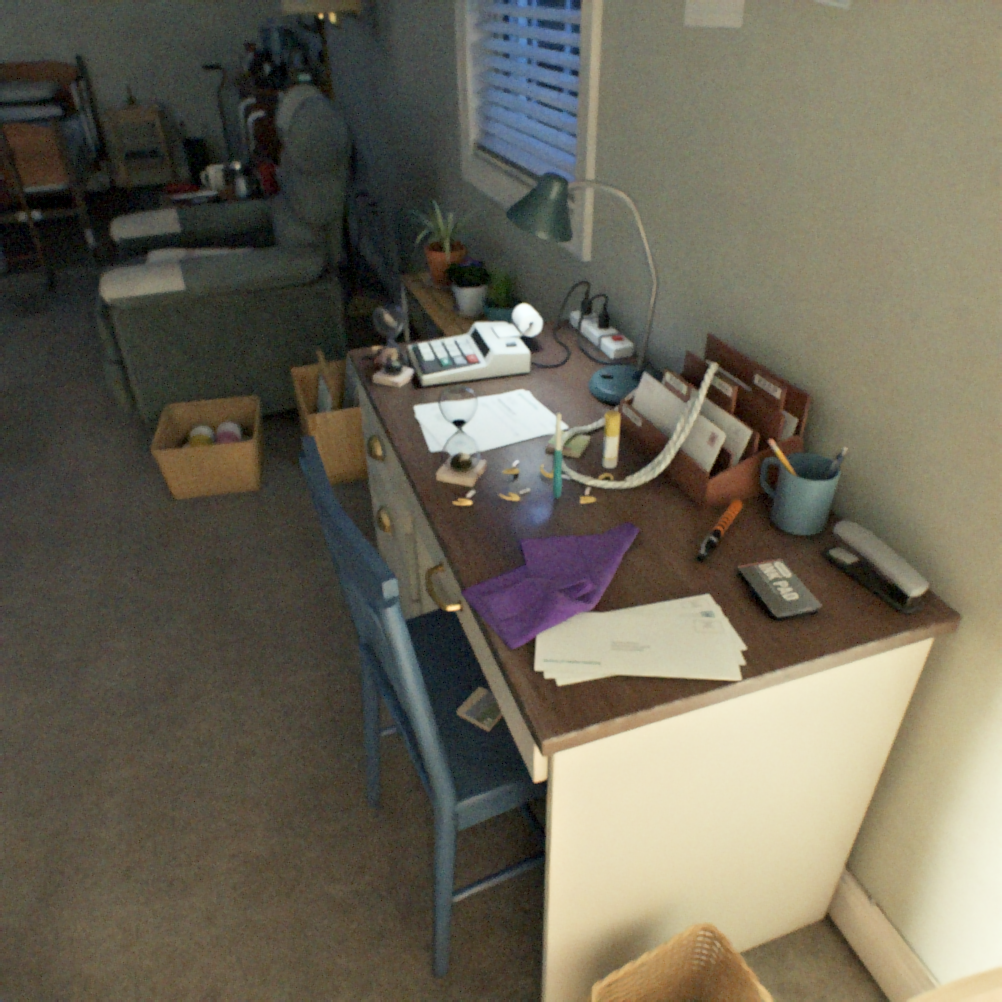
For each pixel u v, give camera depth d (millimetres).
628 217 1676
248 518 2538
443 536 1179
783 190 1208
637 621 1012
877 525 1161
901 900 1279
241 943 1432
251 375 2879
